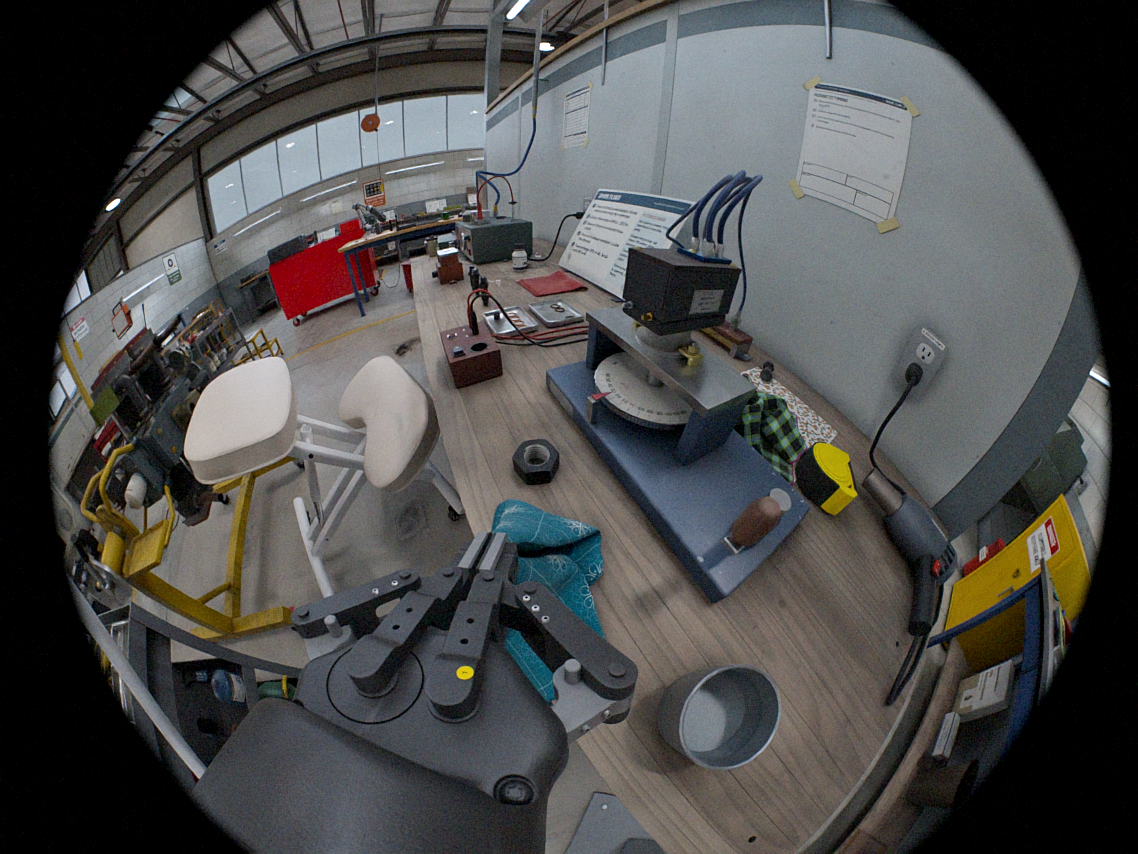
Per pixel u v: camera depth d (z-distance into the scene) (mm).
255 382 533
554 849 316
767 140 334
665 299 244
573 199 1007
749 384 286
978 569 582
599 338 396
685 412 334
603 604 241
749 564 237
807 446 392
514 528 176
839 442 406
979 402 180
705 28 196
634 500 317
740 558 242
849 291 368
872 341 362
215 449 328
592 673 65
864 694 137
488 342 443
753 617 226
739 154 408
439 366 481
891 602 205
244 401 460
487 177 1754
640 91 478
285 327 2874
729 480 306
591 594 240
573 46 483
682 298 249
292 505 1133
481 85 3053
